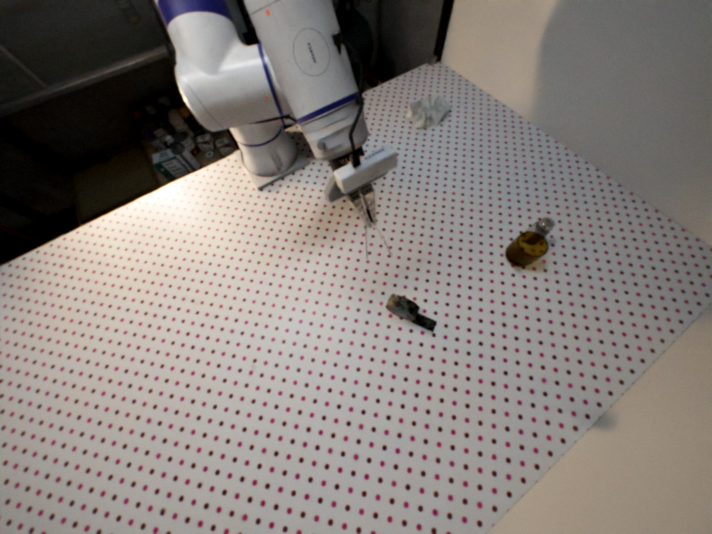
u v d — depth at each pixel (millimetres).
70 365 627
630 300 637
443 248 718
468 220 753
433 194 797
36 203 1711
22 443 561
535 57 793
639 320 617
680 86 585
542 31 743
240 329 647
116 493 518
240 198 822
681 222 713
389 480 510
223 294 688
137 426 567
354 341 624
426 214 768
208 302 681
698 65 549
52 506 513
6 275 740
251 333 642
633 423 471
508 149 862
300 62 283
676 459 368
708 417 390
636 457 410
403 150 880
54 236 1739
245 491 512
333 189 392
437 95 949
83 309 687
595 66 689
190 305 679
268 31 273
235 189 838
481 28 879
